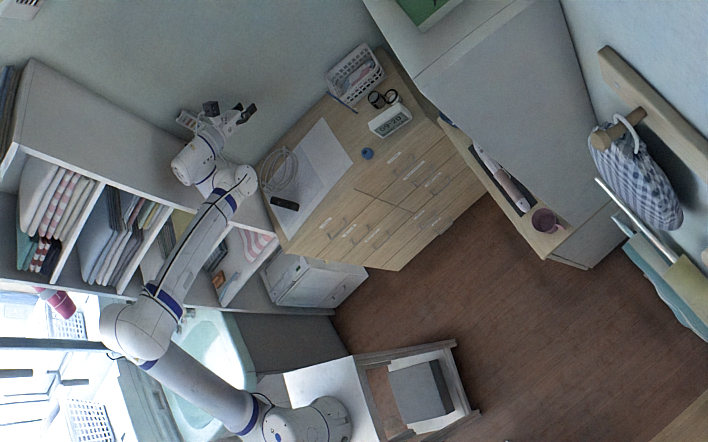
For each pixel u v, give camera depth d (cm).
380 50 151.2
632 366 199.1
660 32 33.2
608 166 59.0
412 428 169.2
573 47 57.0
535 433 185.5
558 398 192.3
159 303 53.5
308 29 120.2
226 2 86.8
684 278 73.9
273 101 125.2
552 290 210.6
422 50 42.1
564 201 102.7
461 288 208.9
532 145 69.0
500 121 56.6
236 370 112.6
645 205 57.7
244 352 119.6
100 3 47.6
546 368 197.2
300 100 136.3
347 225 146.2
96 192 51.1
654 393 194.7
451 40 42.5
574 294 210.3
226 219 84.4
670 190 56.5
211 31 87.4
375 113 142.1
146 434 77.2
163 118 85.0
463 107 48.2
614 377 197.0
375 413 113.0
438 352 183.7
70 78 46.4
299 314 170.3
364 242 162.9
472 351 198.2
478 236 218.5
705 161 41.2
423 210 184.5
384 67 148.6
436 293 207.3
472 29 42.9
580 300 209.4
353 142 138.1
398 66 160.1
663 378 197.3
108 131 58.8
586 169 97.5
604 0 37.4
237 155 123.0
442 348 181.0
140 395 86.7
